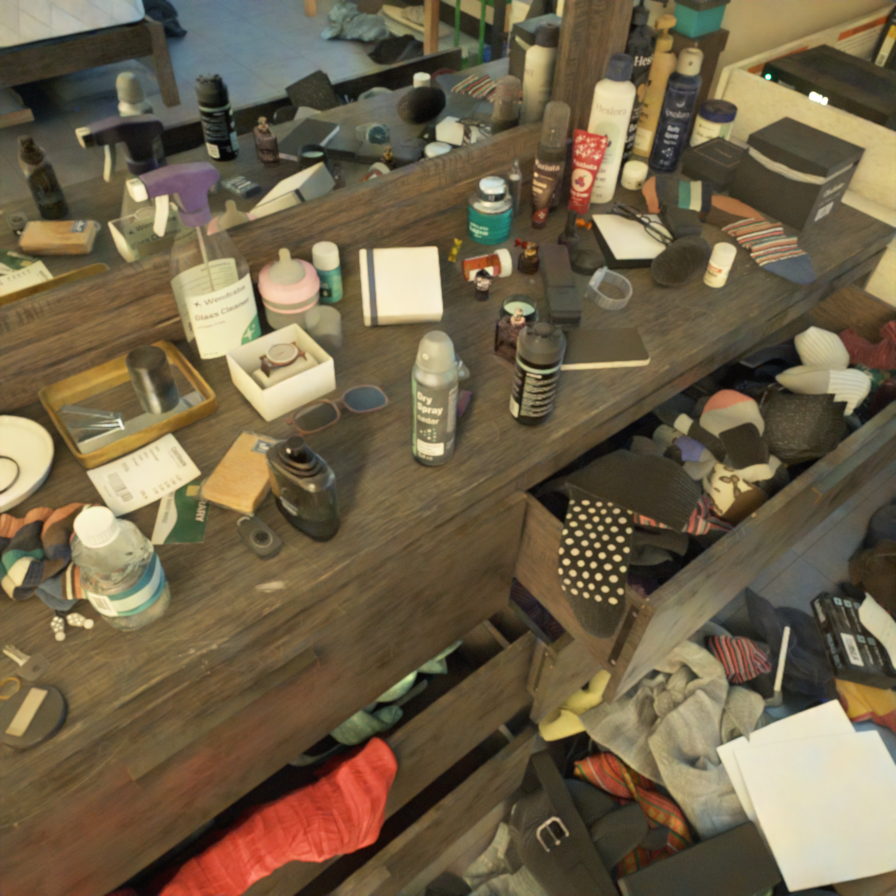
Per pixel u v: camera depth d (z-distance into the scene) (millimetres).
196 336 944
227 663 744
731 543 886
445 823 1231
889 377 1242
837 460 980
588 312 1089
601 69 1220
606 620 909
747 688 1551
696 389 1220
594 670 1297
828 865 1289
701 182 1288
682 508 920
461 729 1122
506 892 1243
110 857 800
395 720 1158
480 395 965
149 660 709
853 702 1597
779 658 1597
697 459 994
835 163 1183
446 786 1401
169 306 973
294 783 1142
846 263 1208
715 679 1431
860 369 1261
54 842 711
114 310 935
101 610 694
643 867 1180
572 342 1029
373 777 941
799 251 1204
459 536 877
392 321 1042
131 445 872
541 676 1152
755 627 1660
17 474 836
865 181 1380
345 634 834
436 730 1045
